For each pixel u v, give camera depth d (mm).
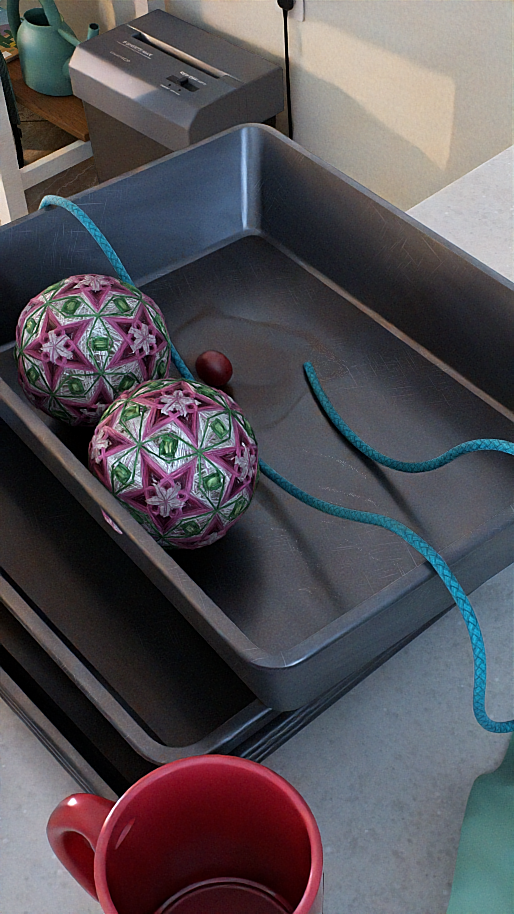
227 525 535
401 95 2035
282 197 705
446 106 1974
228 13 2255
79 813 464
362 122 2140
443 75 1944
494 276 595
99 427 528
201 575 550
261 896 524
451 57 1912
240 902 523
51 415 593
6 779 575
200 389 530
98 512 552
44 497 649
